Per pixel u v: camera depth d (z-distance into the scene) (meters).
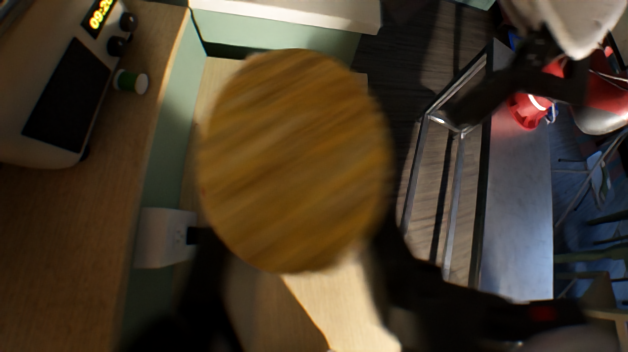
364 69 1.502
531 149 0.817
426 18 2.027
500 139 0.760
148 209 0.192
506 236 0.601
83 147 0.143
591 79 0.533
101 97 0.173
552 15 0.116
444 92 1.273
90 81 0.154
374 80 1.506
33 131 0.090
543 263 0.614
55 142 0.110
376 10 0.589
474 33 2.289
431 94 1.699
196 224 0.289
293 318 0.310
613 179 2.562
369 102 0.059
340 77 0.057
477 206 0.650
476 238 0.590
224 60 0.445
